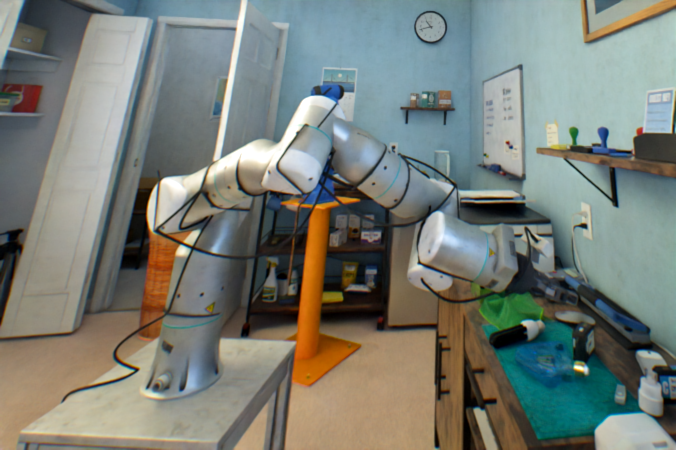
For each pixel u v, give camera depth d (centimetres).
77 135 282.7
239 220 104.2
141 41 307.9
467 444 124.0
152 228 92.3
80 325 267.2
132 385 89.9
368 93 355.4
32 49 304.8
